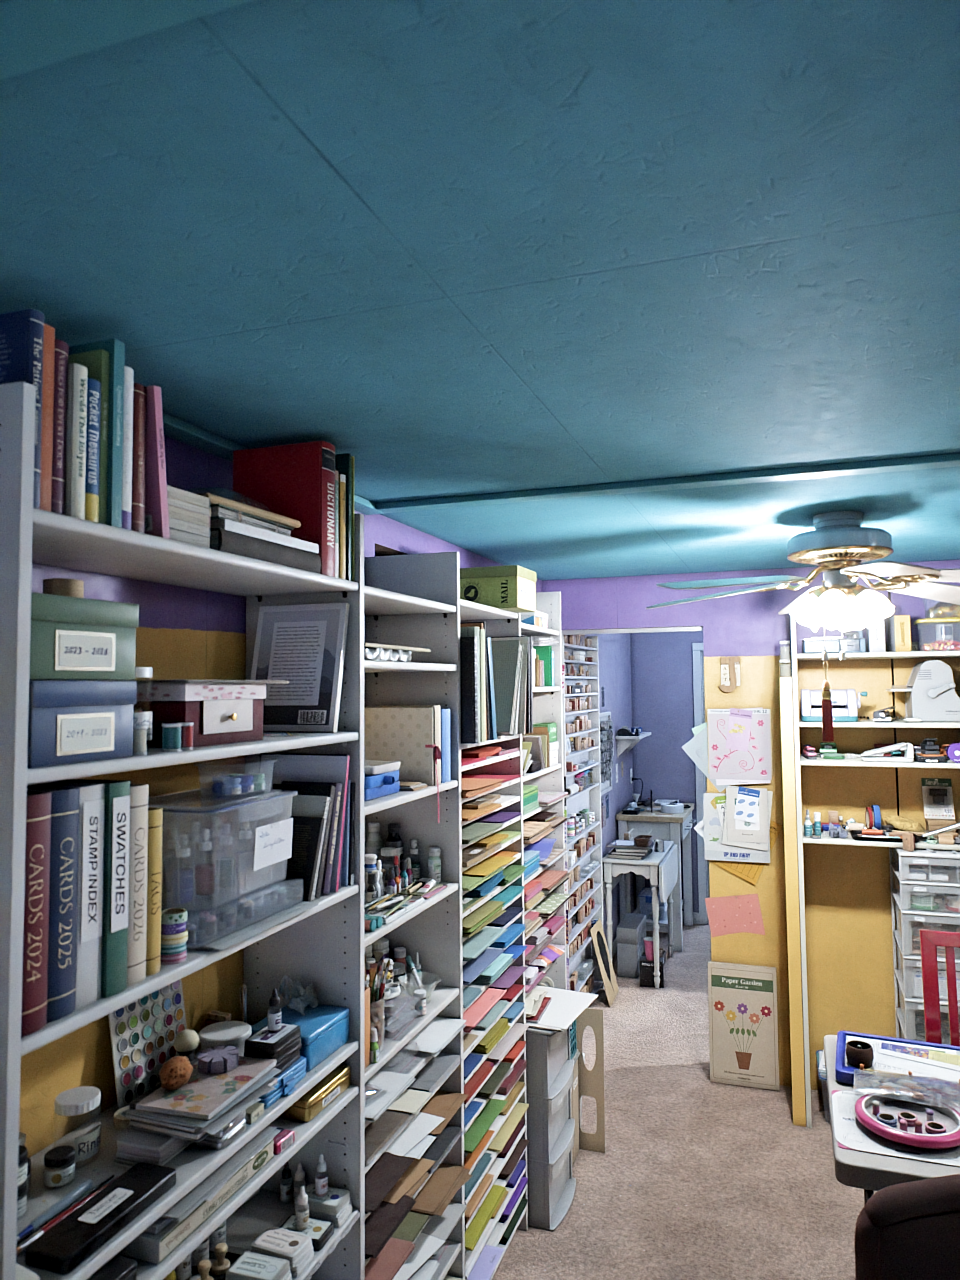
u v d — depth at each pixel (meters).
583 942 4.847
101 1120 1.514
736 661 4.081
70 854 1.143
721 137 0.843
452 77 0.757
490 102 0.790
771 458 2.056
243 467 1.863
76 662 1.154
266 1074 1.547
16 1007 1.038
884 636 3.588
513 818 2.910
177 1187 1.309
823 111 0.806
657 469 2.151
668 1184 3.160
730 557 3.677
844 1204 3.029
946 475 2.243
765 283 1.153
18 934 1.043
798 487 2.365
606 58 0.735
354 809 1.876
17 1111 1.035
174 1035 1.680
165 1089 1.472
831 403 1.653
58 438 1.150
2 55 0.699
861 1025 3.833
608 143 0.851
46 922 1.102
